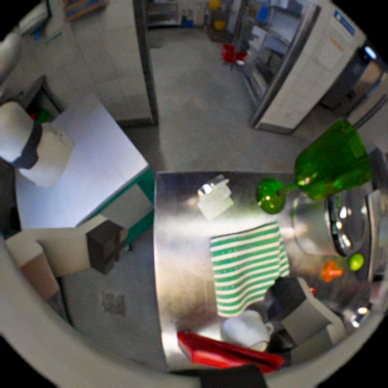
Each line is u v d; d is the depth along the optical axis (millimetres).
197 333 179
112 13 296
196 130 1373
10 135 112
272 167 1298
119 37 483
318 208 176
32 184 274
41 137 199
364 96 814
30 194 265
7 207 415
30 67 332
